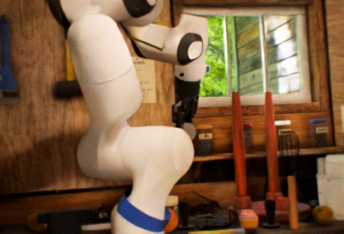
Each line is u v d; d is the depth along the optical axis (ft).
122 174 3.205
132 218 3.108
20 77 6.135
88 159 3.244
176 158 3.052
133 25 3.656
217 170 6.939
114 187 6.626
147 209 3.124
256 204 5.929
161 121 6.474
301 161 7.212
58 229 4.059
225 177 6.957
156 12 3.511
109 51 2.811
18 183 6.056
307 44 7.274
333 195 5.276
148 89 6.461
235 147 5.690
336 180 5.292
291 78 14.662
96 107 2.965
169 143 3.062
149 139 3.105
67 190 6.497
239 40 18.977
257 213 5.285
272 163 5.940
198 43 4.196
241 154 5.670
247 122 6.721
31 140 6.118
